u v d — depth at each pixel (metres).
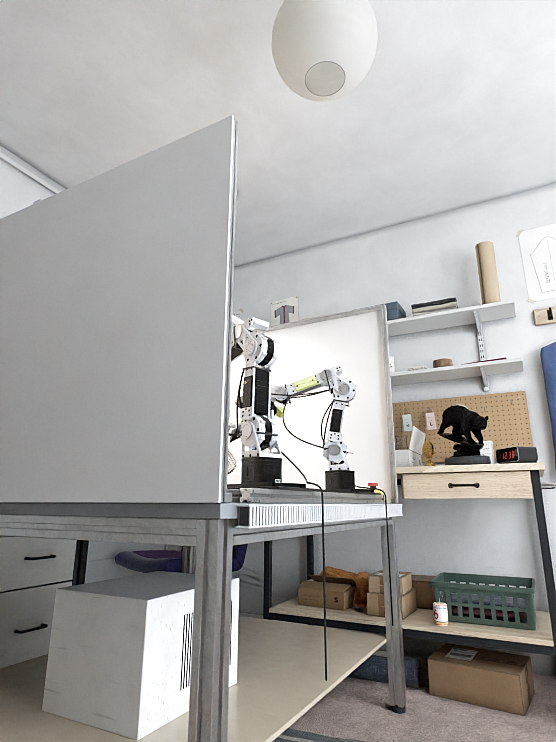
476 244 2.552
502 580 2.141
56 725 1.078
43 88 2.004
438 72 1.925
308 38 1.327
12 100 2.064
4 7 1.677
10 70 1.921
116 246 1.192
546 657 2.105
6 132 2.243
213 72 1.928
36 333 1.267
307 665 1.481
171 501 0.921
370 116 2.145
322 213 2.864
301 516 1.092
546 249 2.526
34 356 1.247
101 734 1.036
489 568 2.300
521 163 2.439
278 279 3.305
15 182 2.372
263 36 1.778
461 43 1.804
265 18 1.712
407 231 2.932
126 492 0.982
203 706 0.818
